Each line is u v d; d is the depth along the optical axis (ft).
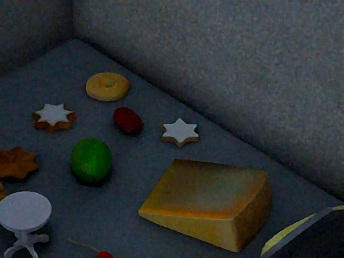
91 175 4.027
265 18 4.065
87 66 4.762
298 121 4.198
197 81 4.556
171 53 4.599
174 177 4.090
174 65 4.623
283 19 3.996
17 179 4.132
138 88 4.645
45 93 4.587
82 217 3.976
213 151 4.319
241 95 4.382
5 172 4.113
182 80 4.630
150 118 4.477
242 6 4.129
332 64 3.915
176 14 4.451
